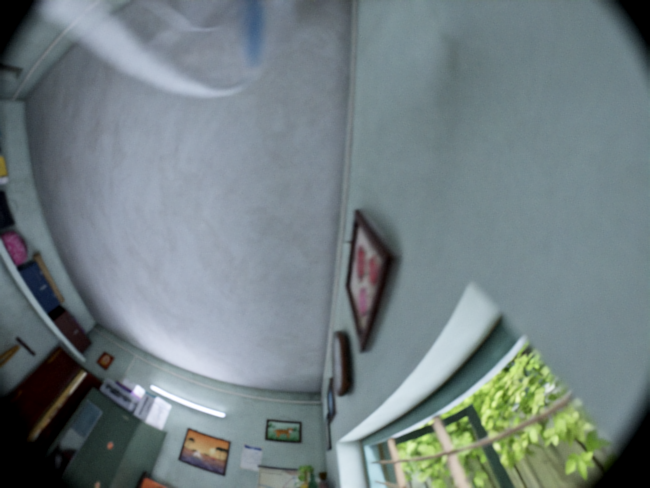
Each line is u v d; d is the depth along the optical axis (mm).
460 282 140
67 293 890
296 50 618
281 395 1649
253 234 947
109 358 1037
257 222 925
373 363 331
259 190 868
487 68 75
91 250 875
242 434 1038
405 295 248
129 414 483
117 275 999
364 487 293
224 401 1375
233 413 1260
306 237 972
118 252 916
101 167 650
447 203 167
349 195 701
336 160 843
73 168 559
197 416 1051
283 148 806
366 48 390
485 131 102
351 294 537
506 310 82
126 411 487
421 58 163
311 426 1289
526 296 67
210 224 909
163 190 807
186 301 1106
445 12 84
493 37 54
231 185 846
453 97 130
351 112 623
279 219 928
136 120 610
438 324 162
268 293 1092
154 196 810
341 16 538
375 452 464
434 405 240
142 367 1268
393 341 262
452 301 147
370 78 392
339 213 937
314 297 1121
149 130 659
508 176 87
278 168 838
